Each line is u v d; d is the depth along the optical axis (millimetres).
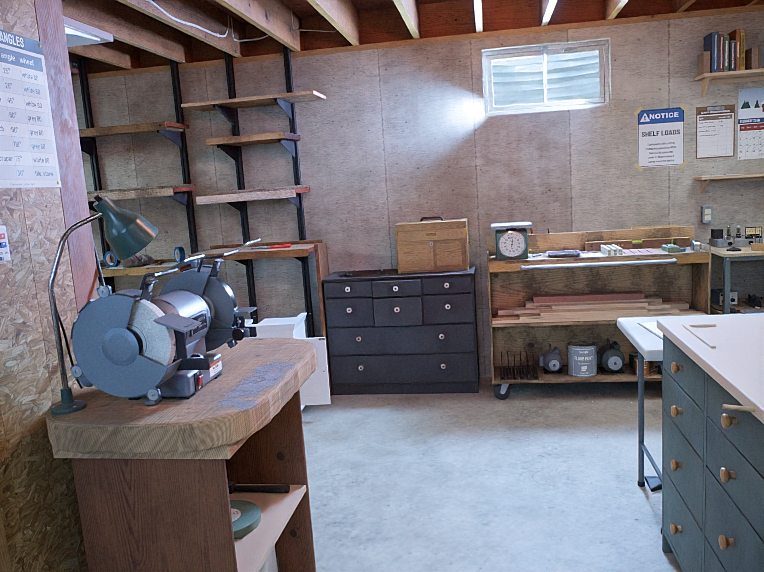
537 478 2986
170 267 4444
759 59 3970
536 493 2847
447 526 2626
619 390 4092
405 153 4402
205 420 1416
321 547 2534
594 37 4097
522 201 4334
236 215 4662
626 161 4190
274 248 4366
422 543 2515
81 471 1563
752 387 1495
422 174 4408
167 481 1530
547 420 3679
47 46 1737
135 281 4872
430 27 4341
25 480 1592
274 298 4721
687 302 4030
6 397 1542
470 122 4302
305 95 4117
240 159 4548
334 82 4398
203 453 1469
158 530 1556
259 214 4634
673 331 2046
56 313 1511
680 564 2116
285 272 4675
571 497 2790
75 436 1436
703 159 4115
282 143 4213
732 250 3748
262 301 4740
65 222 1785
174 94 4541
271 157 4552
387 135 4401
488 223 4393
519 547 2442
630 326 2644
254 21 3555
